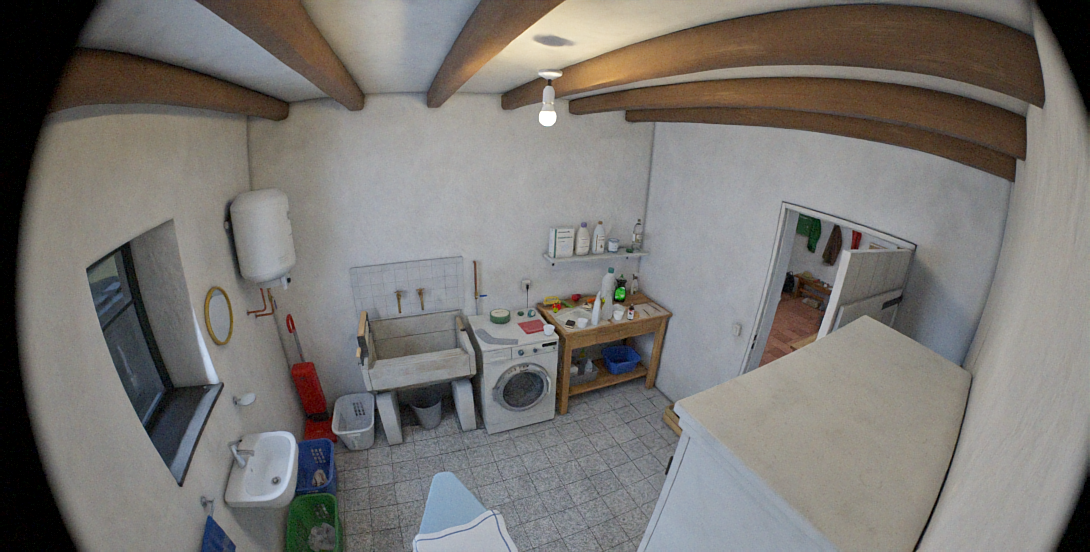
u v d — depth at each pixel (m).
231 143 1.493
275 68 0.991
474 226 2.760
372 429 2.505
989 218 0.860
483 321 2.892
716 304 2.745
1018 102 0.272
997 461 0.146
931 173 1.133
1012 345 0.259
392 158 2.292
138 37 0.227
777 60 0.659
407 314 2.765
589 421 3.078
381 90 1.978
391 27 0.861
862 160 1.500
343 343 2.606
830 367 0.646
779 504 0.366
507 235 2.909
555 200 2.974
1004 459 0.131
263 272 1.657
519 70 1.634
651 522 0.674
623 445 2.817
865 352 0.704
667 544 0.623
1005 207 0.758
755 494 0.415
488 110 2.455
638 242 3.322
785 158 1.980
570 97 2.541
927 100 0.612
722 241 2.608
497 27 0.670
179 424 0.959
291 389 2.392
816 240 5.781
